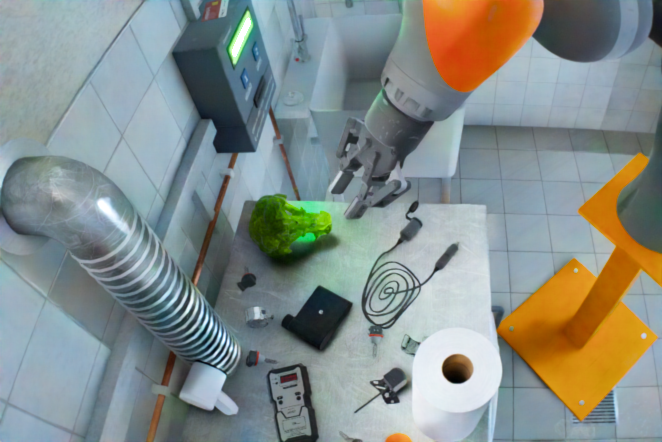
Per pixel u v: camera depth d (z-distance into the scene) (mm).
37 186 503
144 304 663
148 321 705
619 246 1112
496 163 2358
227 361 896
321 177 2306
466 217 1061
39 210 504
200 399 740
